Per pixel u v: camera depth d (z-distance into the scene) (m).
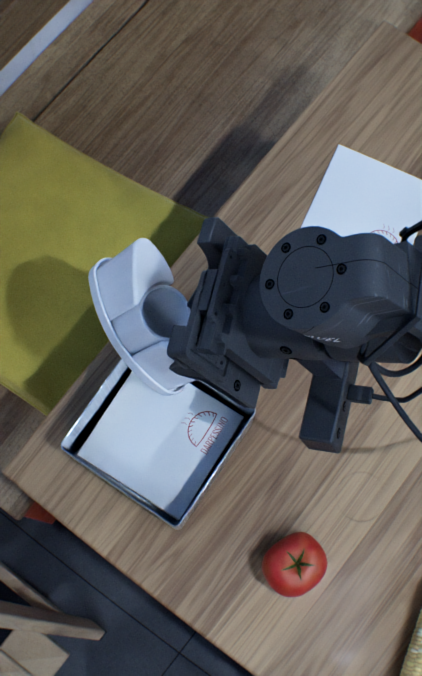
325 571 0.794
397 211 0.927
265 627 0.815
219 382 0.563
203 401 0.845
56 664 1.199
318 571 0.782
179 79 1.297
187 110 1.283
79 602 1.524
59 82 1.295
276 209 0.928
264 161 0.943
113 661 1.497
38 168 1.171
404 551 0.835
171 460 0.830
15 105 1.284
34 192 1.156
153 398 0.845
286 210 0.928
